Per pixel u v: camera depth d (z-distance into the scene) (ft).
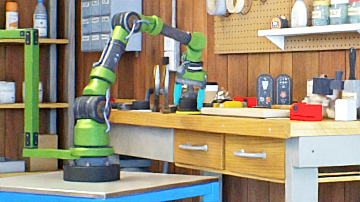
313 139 9.726
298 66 13.131
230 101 12.206
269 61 13.719
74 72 19.399
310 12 12.742
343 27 11.620
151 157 12.334
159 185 9.958
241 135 10.533
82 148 10.292
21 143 19.607
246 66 14.221
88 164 10.265
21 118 20.078
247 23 14.022
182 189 10.292
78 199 9.406
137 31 10.871
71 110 19.374
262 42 13.695
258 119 10.343
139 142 12.619
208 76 15.139
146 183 10.130
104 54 10.677
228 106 12.149
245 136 10.465
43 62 20.301
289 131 9.575
